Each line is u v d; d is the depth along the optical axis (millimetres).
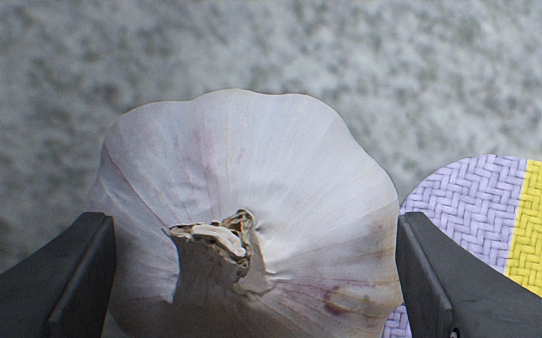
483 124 199
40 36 172
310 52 187
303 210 147
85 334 119
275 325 149
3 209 174
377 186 157
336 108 190
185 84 181
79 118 176
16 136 173
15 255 176
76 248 124
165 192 144
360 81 190
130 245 145
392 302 162
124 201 146
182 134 148
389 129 193
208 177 144
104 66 176
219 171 144
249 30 183
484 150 200
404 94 193
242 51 183
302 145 150
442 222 197
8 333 96
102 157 154
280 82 186
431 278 125
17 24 171
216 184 144
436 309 120
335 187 151
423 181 195
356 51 189
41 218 176
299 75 187
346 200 151
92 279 124
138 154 147
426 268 129
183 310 143
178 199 144
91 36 175
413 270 138
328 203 149
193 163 145
